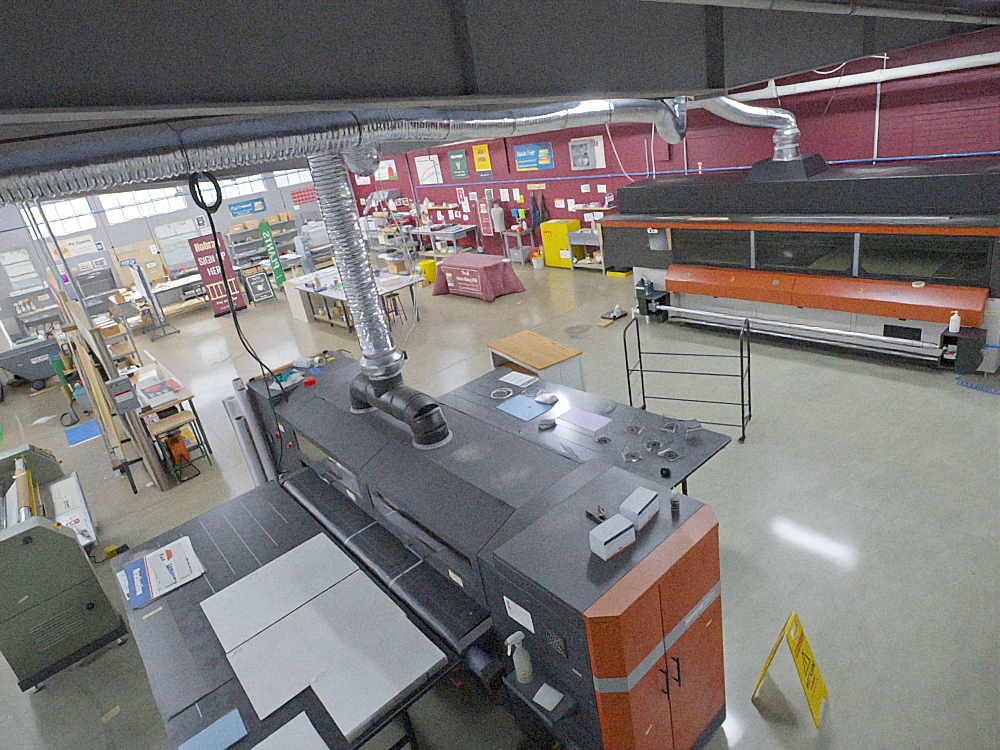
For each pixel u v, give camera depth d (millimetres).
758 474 5769
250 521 4863
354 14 2201
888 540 4717
